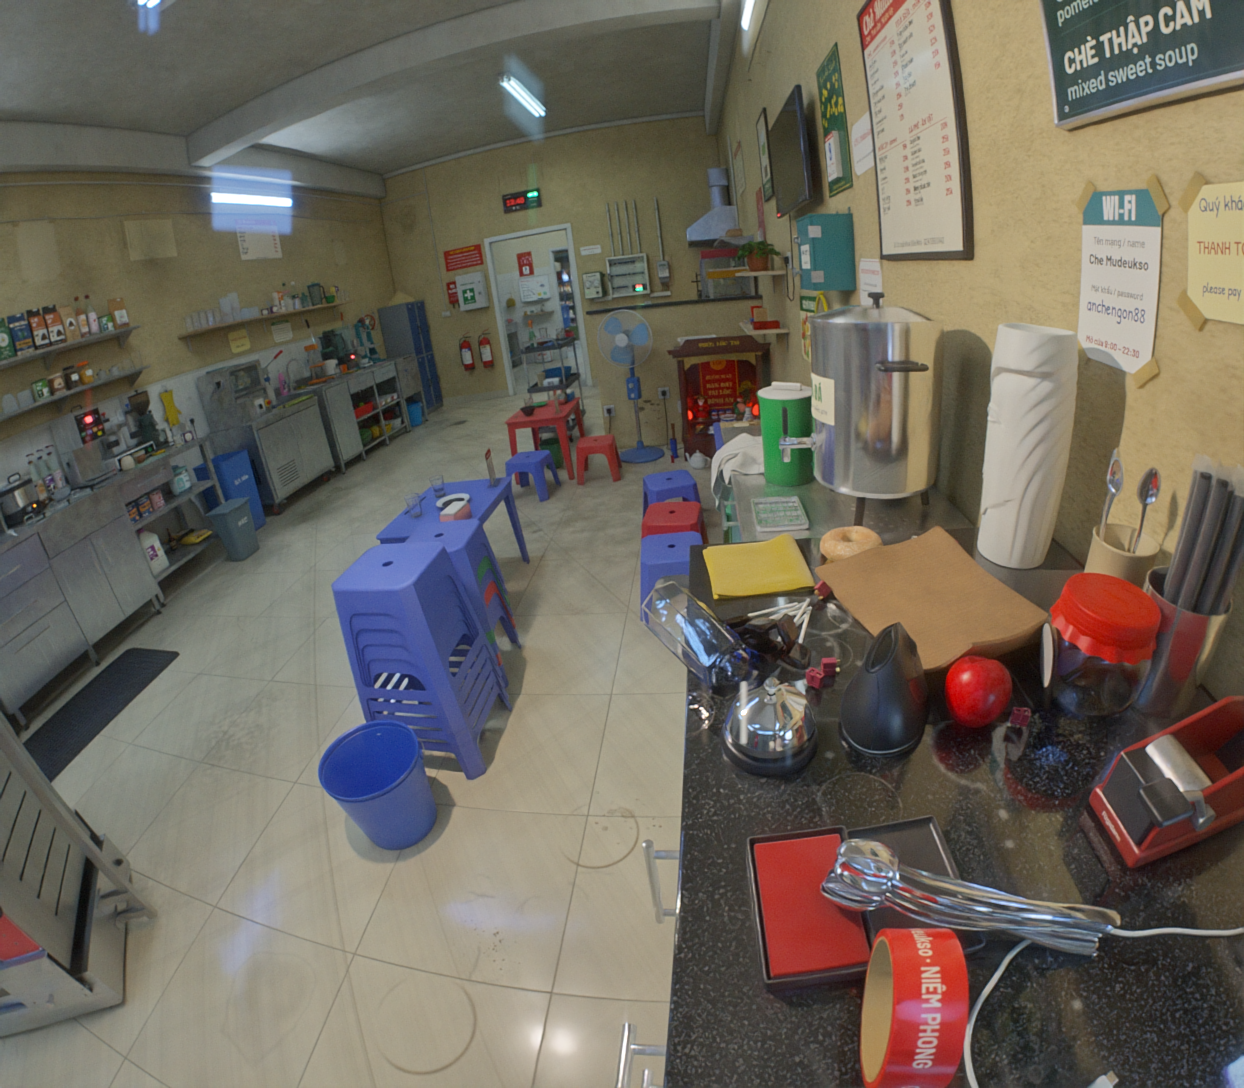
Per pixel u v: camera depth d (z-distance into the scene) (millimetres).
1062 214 543
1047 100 492
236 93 2792
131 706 1962
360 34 2606
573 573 2684
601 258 6526
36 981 631
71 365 2459
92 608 2265
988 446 626
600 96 4803
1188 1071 129
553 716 1800
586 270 6611
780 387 1196
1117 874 261
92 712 1908
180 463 3589
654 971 998
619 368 4186
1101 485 564
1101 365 534
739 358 3655
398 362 6000
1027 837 314
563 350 10486
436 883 1241
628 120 5691
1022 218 640
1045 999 210
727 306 3888
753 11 2215
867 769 410
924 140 866
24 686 1781
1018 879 288
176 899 1125
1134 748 289
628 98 4955
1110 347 506
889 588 630
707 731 480
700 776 434
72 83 1695
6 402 2104
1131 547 469
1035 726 404
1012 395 560
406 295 6671
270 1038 818
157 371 3328
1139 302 437
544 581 2647
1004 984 228
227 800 1493
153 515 2817
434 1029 887
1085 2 333
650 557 2174
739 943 299
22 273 2082
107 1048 677
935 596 601
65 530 2120
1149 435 462
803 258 1663
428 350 7118
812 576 678
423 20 2651
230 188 3835
